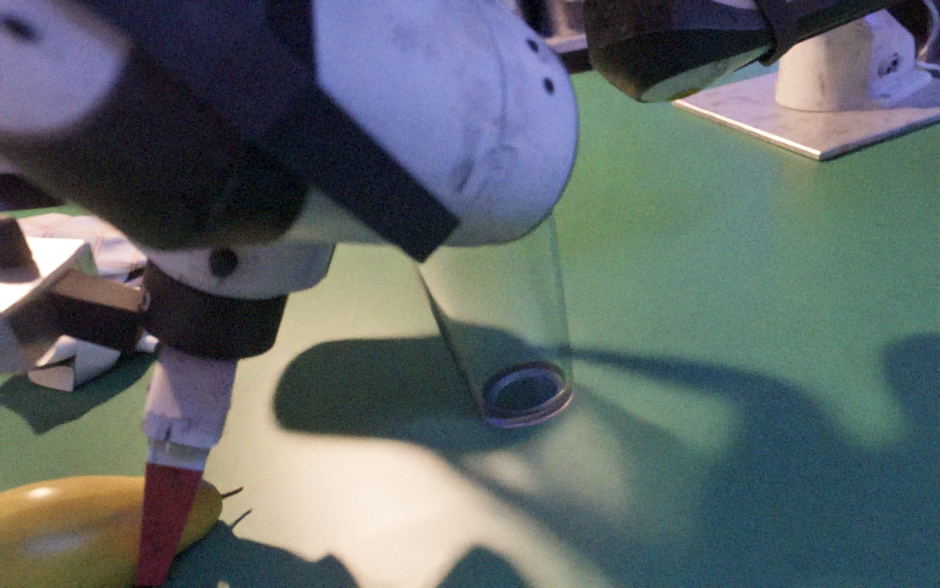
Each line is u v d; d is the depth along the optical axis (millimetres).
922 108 868
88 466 422
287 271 295
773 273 571
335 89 173
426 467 407
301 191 180
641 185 746
